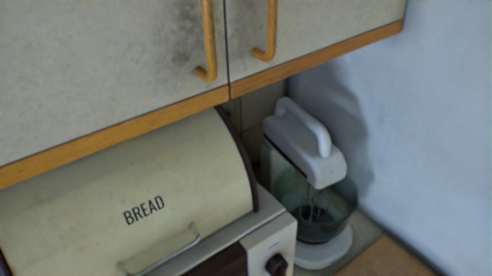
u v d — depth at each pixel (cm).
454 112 72.7
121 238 56.3
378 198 98.8
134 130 49.6
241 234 66.8
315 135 87.2
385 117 86.9
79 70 41.9
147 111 49.6
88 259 54.1
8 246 49.7
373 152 94.1
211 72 47.3
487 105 67.0
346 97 94.6
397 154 88.1
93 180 55.9
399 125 84.5
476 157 72.4
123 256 56.9
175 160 61.0
